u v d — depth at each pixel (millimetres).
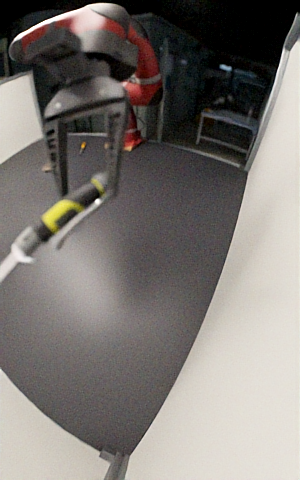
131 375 311
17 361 282
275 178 244
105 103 127
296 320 83
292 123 188
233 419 79
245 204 514
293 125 182
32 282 398
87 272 428
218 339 216
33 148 956
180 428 138
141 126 2554
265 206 262
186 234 515
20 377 263
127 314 381
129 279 427
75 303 383
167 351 343
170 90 2527
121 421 252
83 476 101
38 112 875
